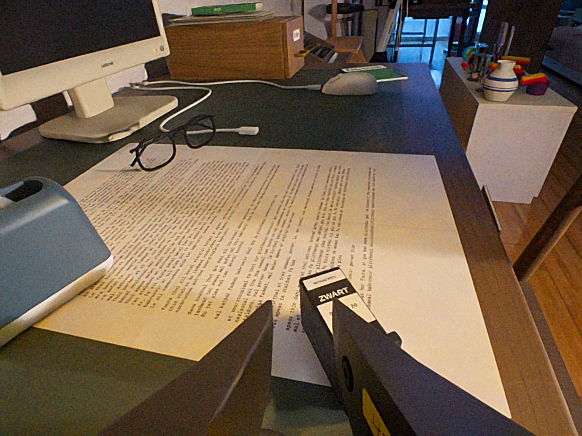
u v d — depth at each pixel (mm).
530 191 1545
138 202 332
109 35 508
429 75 712
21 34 381
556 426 148
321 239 268
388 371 60
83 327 208
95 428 158
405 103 556
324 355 161
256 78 762
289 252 257
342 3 2042
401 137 435
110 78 740
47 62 416
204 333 200
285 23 680
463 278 225
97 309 220
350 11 1984
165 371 181
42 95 412
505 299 209
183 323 207
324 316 152
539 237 551
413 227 275
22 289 192
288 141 443
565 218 512
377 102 567
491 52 3173
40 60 407
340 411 160
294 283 230
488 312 202
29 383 179
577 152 2008
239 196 331
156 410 51
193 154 423
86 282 225
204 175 373
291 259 251
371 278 230
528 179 1515
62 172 403
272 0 1709
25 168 421
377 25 3317
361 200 313
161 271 247
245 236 277
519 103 1359
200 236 280
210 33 727
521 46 3039
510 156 1475
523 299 209
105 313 217
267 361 84
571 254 1281
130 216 312
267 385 85
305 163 384
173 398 53
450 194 315
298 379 173
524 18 2918
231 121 524
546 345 492
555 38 3521
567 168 1848
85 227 214
